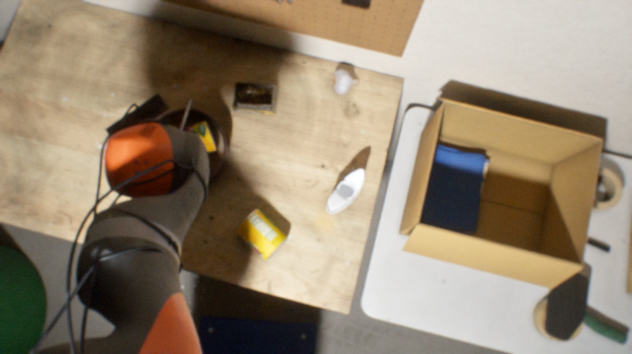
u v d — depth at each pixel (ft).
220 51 4.467
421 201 3.822
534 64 3.653
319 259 4.130
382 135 4.327
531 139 4.223
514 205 4.630
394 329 6.780
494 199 4.640
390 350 6.729
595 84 3.702
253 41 4.500
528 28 3.240
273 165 4.276
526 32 3.289
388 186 4.676
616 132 4.402
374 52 4.115
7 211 4.196
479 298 4.486
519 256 3.790
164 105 3.240
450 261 4.134
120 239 2.195
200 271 4.109
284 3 3.548
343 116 4.358
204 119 4.235
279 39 4.328
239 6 3.755
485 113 3.944
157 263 2.189
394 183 4.679
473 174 4.595
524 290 4.500
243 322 6.750
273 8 3.656
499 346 4.410
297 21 3.755
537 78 3.841
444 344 6.745
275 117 4.355
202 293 6.861
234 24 4.266
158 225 2.329
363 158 4.289
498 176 4.681
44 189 4.231
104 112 4.359
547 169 4.694
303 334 6.692
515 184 4.667
